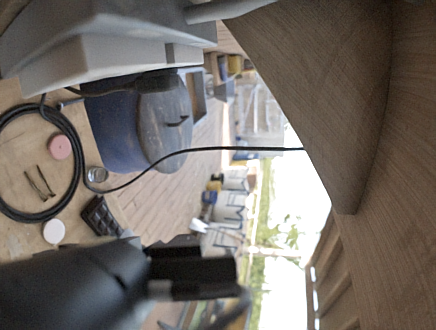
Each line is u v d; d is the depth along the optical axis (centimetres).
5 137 20.6
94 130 53.6
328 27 15.1
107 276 6.1
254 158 650.3
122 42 9.6
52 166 30.6
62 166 33.0
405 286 10.8
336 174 22.1
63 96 31.8
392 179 16.0
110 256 7.5
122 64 10.0
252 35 17.2
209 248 302.0
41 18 5.8
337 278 242.4
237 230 332.2
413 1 8.0
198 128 345.0
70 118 34.3
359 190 22.4
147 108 51.6
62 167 33.0
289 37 16.5
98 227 39.7
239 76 129.8
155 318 200.5
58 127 31.1
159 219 224.7
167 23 10.7
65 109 32.8
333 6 14.0
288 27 16.1
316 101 18.9
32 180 25.8
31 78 8.6
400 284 11.6
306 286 300.1
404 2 9.9
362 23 13.9
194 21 13.3
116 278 6.8
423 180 11.3
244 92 689.8
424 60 9.9
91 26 6.3
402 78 13.5
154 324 196.4
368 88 16.8
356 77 16.6
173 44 15.5
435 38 7.8
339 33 15.1
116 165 61.9
